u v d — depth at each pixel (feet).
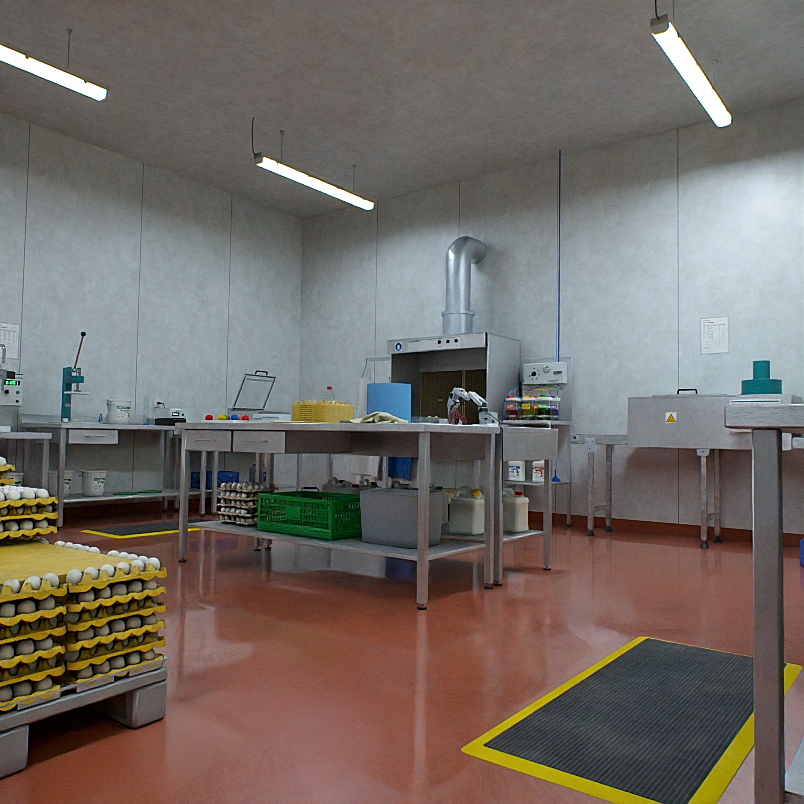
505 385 22.391
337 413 14.336
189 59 17.385
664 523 20.444
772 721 3.826
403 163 23.784
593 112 19.848
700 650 8.979
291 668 8.143
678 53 14.410
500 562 12.889
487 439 12.747
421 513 11.063
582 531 20.684
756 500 3.924
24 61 15.233
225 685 7.558
